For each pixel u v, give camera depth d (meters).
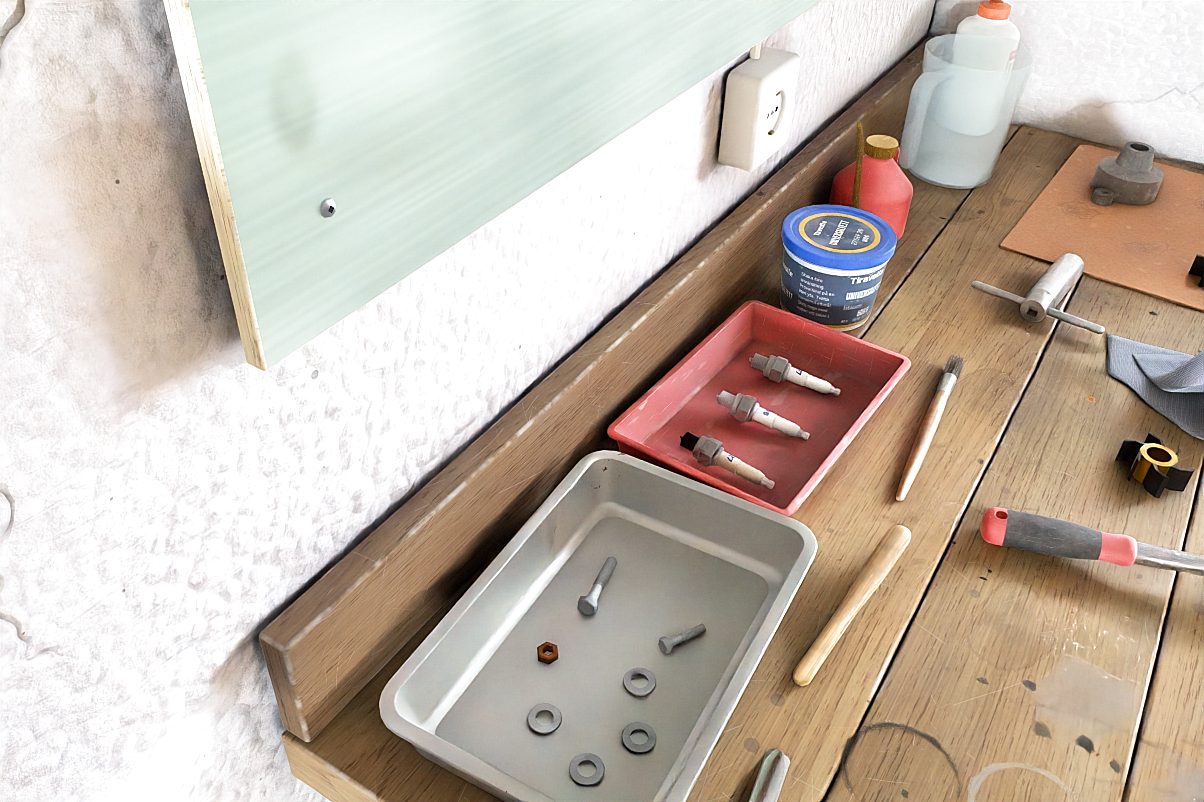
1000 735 0.633
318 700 0.604
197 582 0.520
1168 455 0.814
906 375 0.920
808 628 0.693
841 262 0.911
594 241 0.765
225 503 0.517
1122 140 1.322
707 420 0.859
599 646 0.672
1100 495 0.805
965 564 0.744
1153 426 0.874
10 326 0.382
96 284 0.408
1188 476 0.801
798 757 0.616
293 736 0.618
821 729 0.632
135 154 0.401
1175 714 0.648
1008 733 0.634
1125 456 0.835
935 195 1.198
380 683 0.649
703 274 0.897
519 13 0.520
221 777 0.599
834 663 0.671
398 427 0.629
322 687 0.602
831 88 1.120
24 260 0.378
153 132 0.404
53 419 0.412
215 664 0.555
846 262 0.911
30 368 0.396
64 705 0.473
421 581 0.659
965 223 1.146
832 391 0.883
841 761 0.621
